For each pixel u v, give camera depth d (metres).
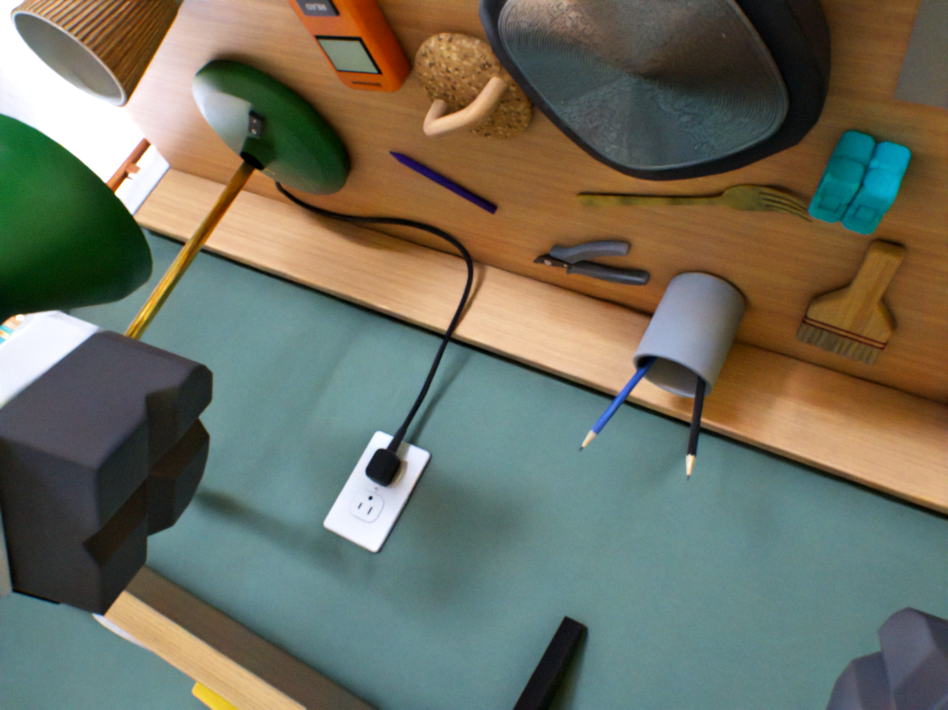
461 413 0.839
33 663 0.831
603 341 0.798
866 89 0.448
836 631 0.657
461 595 0.749
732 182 0.569
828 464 0.688
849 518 0.694
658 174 0.510
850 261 0.583
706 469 0.746
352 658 0.748
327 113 0.759
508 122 0.610
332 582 0.788
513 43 0.462
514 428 0.815
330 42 0.610
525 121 0.601
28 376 0.063
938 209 0.500
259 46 0.713
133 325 0.755
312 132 0.761
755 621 0.675
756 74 0.398
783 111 0.414
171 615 0.606
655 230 0.668
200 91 0.790
